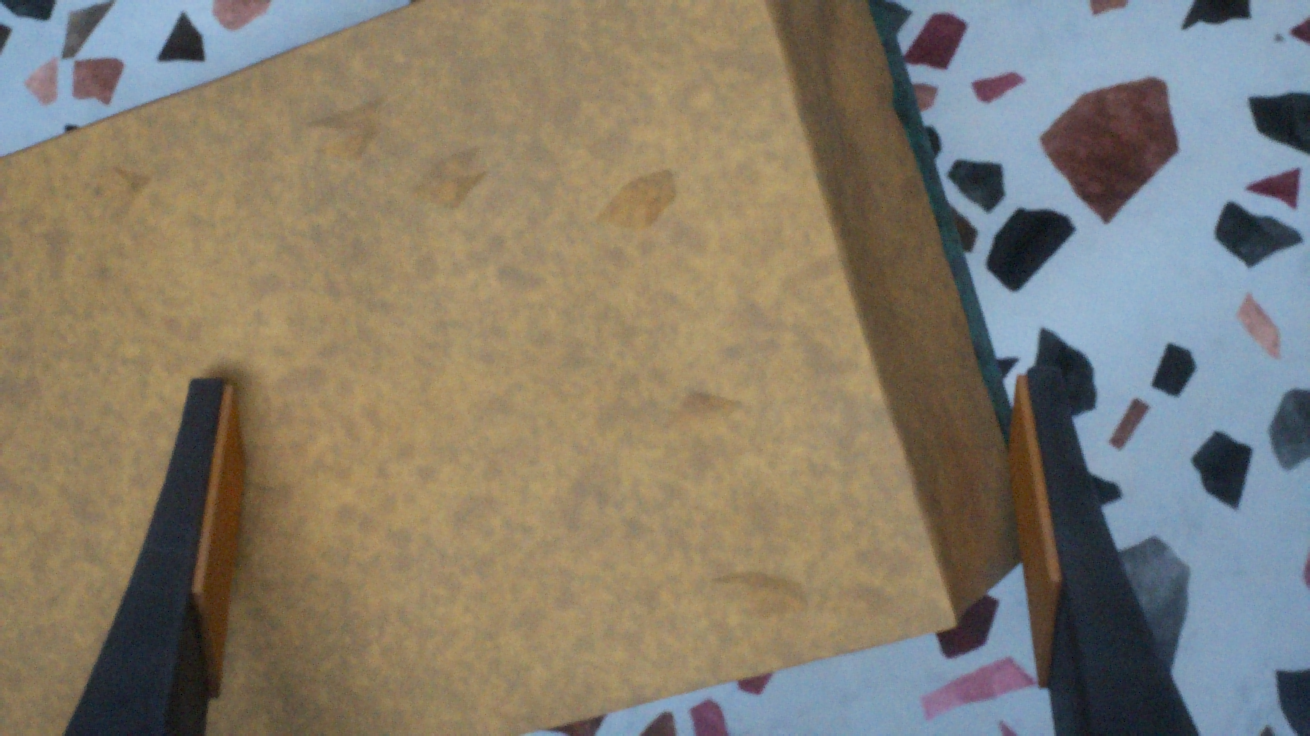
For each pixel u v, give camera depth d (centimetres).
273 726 33.0
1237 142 58.2
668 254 30.5
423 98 31.4
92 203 33.1
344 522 32.5
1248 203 58.0
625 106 30.5
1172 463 57.5
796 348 30.3
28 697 34.3
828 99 31.0
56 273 33.5
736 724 58.2
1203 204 58.2
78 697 34.0
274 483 32.7
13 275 33.8
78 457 33.6
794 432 30.3
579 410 31.3
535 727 31.8
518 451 31.5
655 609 31.1
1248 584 57.0
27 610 34.0
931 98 59.4
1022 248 58.6
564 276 31.1
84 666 33.9
